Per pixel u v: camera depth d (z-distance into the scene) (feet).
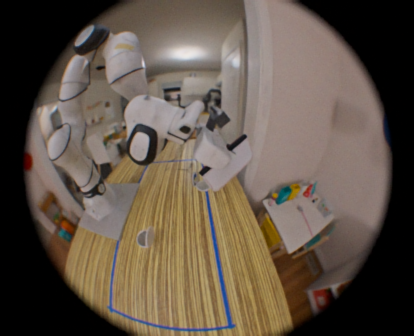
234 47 3.027
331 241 1.429
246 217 1.218
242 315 0.281
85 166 0.720
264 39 0.742
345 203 1.323
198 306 0.395
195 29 2.608
